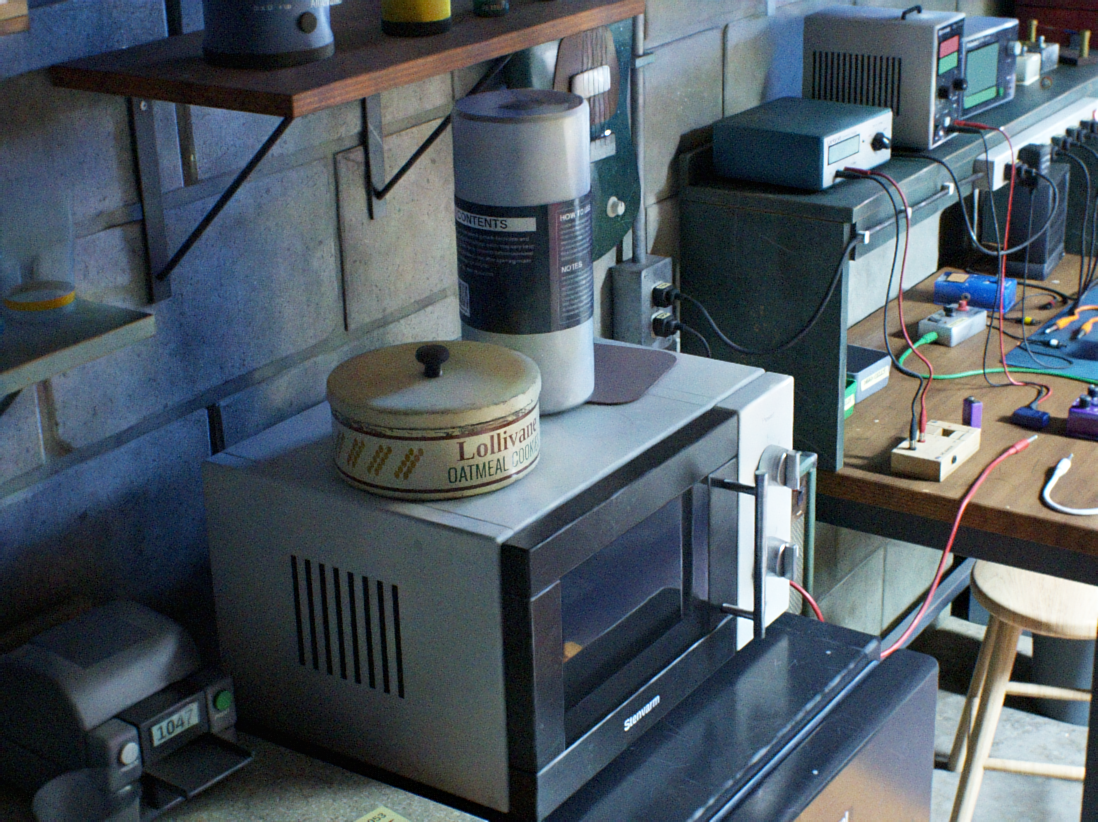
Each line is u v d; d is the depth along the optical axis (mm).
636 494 1625
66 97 1613
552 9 1772
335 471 1652
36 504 1669
